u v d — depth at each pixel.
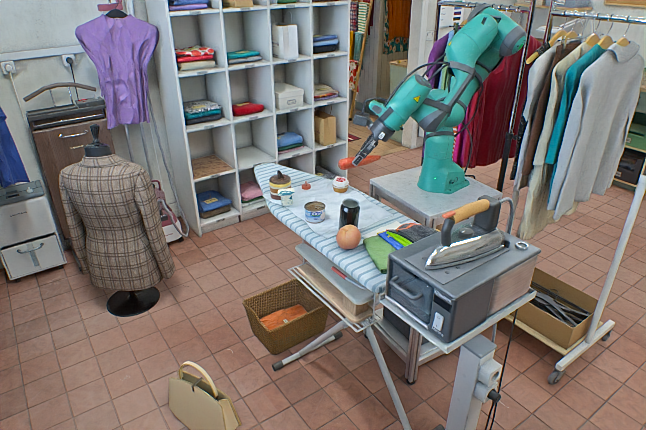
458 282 1.129
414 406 2.031
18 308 2.629
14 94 2.664
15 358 2.283
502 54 1.596
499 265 1.191
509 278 1.205
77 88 2.848
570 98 1.726
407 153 4.747
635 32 4.226
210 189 3.633
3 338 2.408
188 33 3.077
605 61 1.660
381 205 1.774
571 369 2.203
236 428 1.939
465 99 1.694
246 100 3.518
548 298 2.329
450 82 1.643
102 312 2.597
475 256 1.204
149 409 2.022
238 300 2.689
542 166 1.918
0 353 2.312
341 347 2.353
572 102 1.742
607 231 3.344
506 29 1.539
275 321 2.430
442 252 1.163
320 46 3.365
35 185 2.782
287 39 3.139
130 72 2.760
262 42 3.112
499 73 2.080
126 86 2.777
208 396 1.782
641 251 3.105
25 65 2.641
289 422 1.965
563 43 1.760
